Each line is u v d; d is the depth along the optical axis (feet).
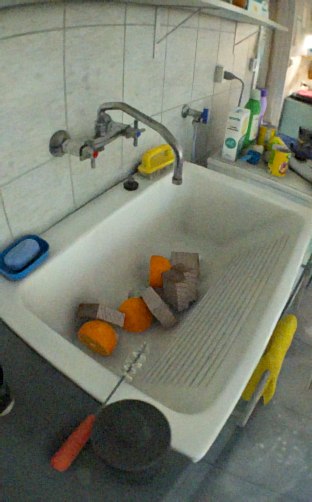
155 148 3.065
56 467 1.088
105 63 2.156
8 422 1.281
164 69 2.840
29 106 1.789
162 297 3.114
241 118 3.417
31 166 2.054
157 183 3.095
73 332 2.700
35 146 2.002
